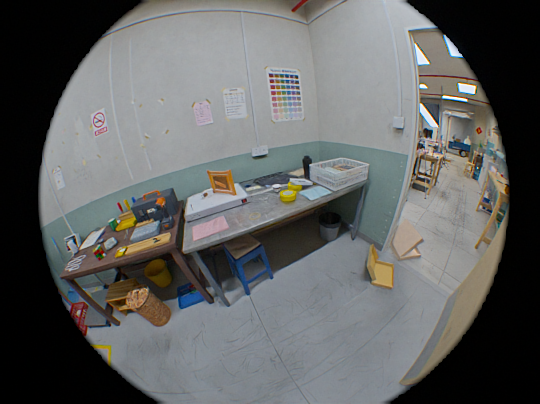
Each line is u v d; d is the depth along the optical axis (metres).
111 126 0.803
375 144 1.163
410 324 0.659
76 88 0.446
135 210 0.915
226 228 0.863
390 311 0.818
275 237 1.861
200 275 1.170
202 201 1.123
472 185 2.133
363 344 0.671
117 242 0.779
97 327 0.591
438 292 0.759
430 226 1.490
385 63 0.763
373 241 1.459
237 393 0.471
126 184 1.034
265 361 0.683
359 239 1.613
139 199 1.028
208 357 0.689
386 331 0.694
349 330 0.793
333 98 1.383
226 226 0.876
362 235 1.594
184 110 1.077
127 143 0.932
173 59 0.844
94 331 0.532
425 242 1.299
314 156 1.880
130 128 0.903
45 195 0.492
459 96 2.605
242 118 1.333
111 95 0.700
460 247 1.017
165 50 0.772
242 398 0.441
